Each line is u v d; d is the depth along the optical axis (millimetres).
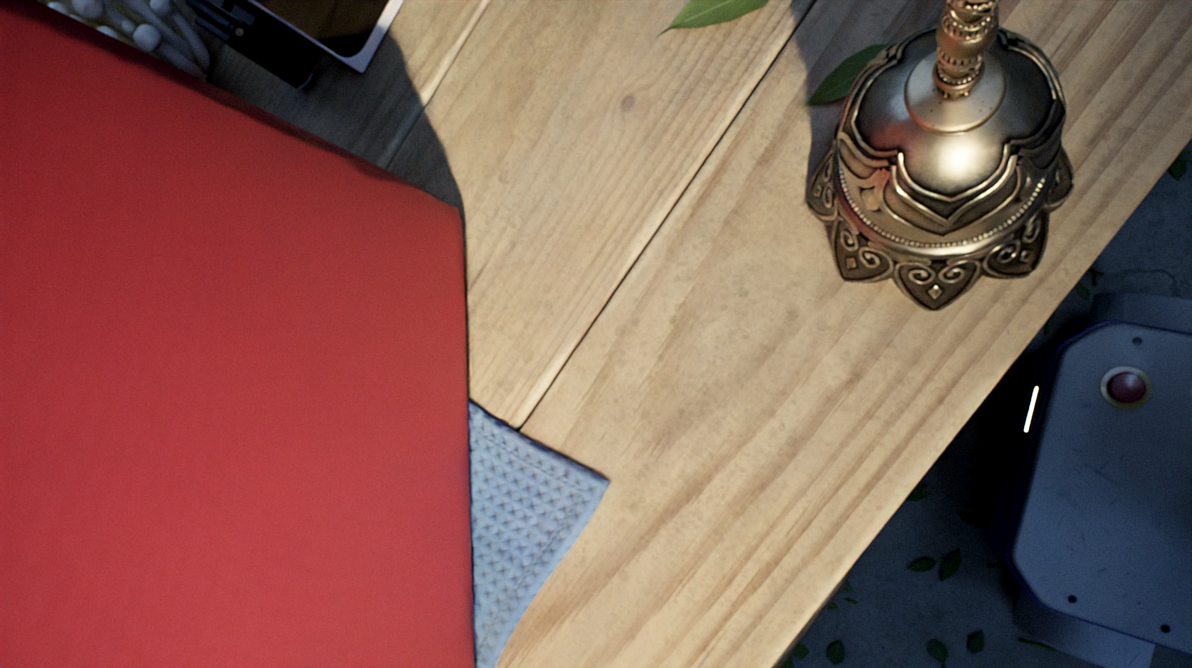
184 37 398
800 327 280
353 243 259
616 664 293
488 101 344
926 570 1052
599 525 302
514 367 324
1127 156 245
